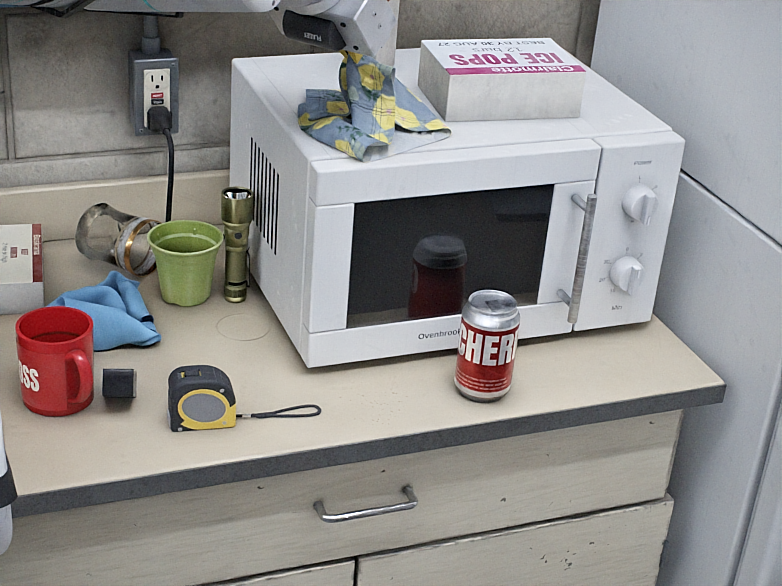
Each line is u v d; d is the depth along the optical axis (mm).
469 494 1651
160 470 1434
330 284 1552
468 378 1572
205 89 1849
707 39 1682
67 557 1483
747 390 1690
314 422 1530
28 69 1749
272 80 1697
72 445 1460
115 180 1855
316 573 1626
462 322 1556
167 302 1738
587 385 1639
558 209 1614
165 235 1746
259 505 1543
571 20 1998
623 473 1728
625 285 1680
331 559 1623
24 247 1743
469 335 1548
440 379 1627
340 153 1516
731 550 1766
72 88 1782
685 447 1840
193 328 1687
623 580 1831
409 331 1625
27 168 1815
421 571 1687
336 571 1636
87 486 1408
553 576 1778
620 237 1669
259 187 1702
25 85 1758
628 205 1629
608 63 1909
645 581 1848
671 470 1880
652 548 1820
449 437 1551
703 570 1834
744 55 1616
